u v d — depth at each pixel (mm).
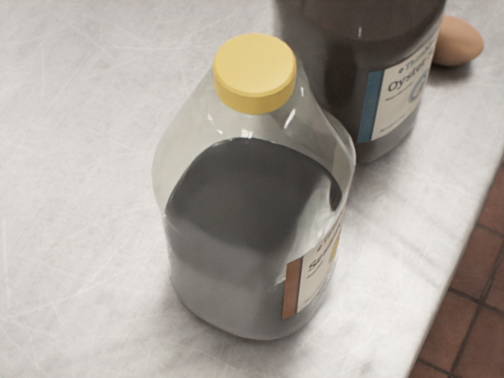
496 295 1651
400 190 697
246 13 782
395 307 654
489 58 753
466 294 1654
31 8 795
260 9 784
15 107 746
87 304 664
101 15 788
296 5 588
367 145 684
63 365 644
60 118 739
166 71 756
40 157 723
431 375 1588
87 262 679
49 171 716
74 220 696
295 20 593
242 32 772
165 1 792
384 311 653
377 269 668
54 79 757
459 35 714
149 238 686
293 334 648
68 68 762
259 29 773
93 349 648
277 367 638
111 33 778
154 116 736
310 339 646
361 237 680
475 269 1676
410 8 585
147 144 724
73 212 699
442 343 1614
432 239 677
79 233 690
